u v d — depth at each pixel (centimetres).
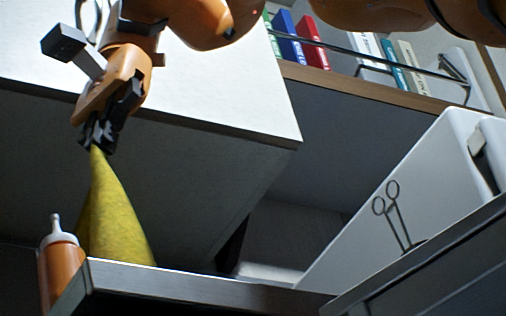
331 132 235.1
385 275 106.6
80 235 156.4
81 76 190.0
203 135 199.4
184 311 129.6
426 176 182.8
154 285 127.2
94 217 153.7
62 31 167.8
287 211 245.7
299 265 237.7
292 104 227.5
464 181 175.9
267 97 208.7
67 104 188.2
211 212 213.5
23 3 194.1
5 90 183.4
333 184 246.3
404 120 237.0
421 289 104.1
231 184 209.4
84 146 162.6
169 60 202.5
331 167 242.4
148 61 173.1
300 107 228.5
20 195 200.4
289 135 205.1
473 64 256.0
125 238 148.7
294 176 242.0
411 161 186.2
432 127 183.6
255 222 239.4
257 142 203.5
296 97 226.4
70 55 170.8
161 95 196.1
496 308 112.7
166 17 179.8
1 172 195.7
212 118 198.5
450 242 104.0
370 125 236.0
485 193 172.4
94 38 194.9
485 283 102.0
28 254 207.2
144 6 179.0
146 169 202.3
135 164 200.9
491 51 254.1
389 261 186.4
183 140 199.3
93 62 171.1
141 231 152.1
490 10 125.9
